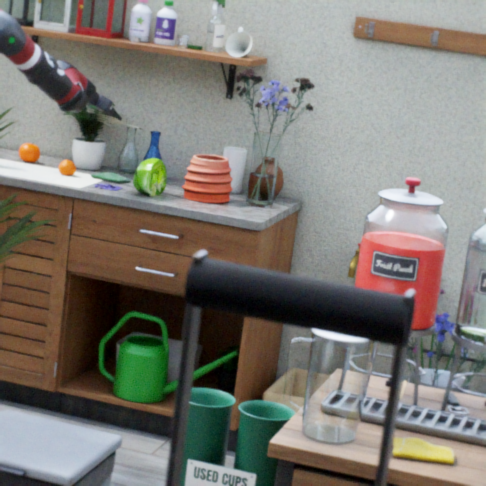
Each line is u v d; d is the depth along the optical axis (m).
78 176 4.963
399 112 4.914
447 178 4.902
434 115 4.881
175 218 4.670
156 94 5.157
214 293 0.720
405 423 2.868
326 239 5.060
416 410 2.962
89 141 5.128
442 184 4.911
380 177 4.969
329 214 5.043
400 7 4.856
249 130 5.078
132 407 4.844
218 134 5.114
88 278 4.997
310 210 5.060
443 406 2.984
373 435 2.820
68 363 4.953
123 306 5.314
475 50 4.791
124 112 5.204
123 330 5.329
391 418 0.709
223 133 5.108
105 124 5.124
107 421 4.929
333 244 5.056
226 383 5.063
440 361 5.011
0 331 4.927
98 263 4.775
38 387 4.914
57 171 5.009
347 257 5.048
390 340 0.701
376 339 0.704
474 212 4.894
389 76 4.904
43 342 4.890
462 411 3.042
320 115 4.996
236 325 5.197
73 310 4.913
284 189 5.076
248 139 5.085
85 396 4.888
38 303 4.867
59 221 4.792
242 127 5.084
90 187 4.791
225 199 4.806
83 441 3.305
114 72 5.190
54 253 4.816
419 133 4.906
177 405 0.741
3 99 5.335
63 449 3.238
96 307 5.122
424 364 5.029
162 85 5.145
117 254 4.750
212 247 4.649
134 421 4.900
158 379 4.856
